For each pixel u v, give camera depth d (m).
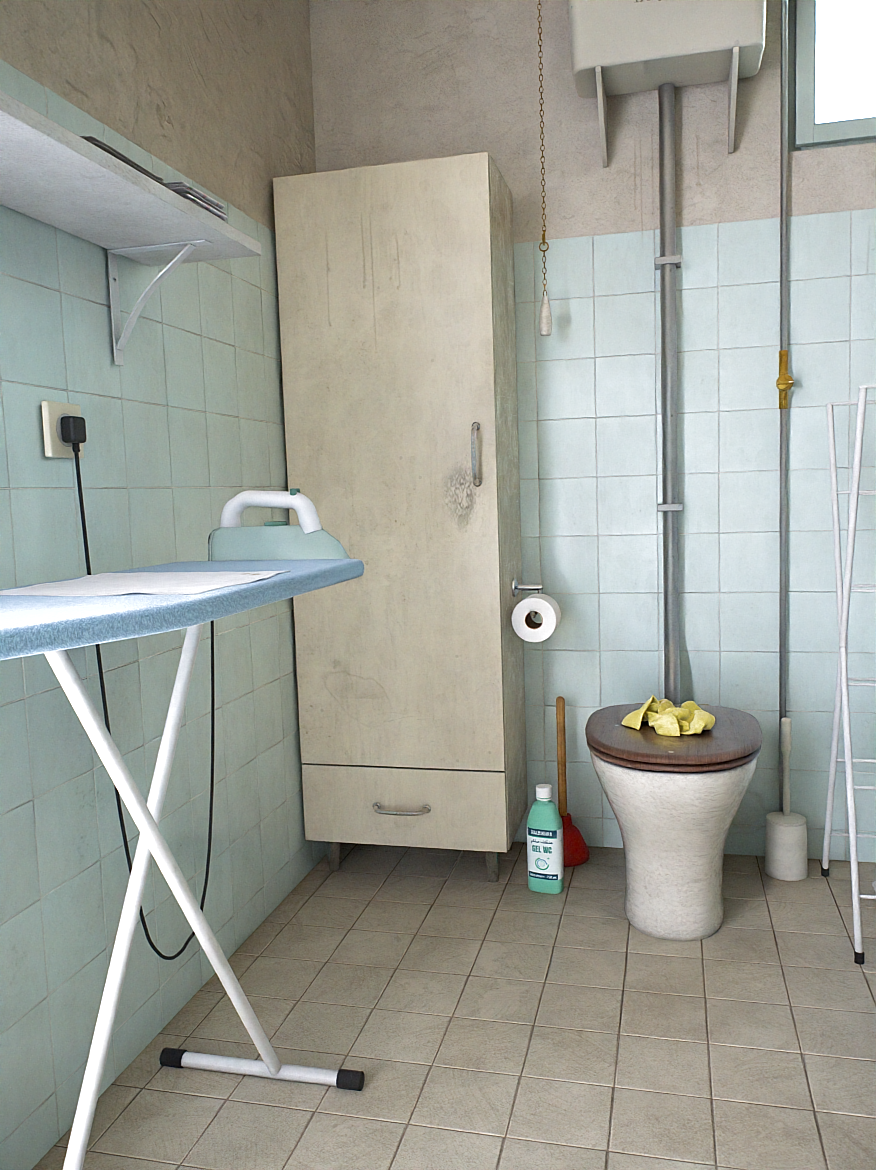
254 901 2.121
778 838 2.291
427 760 2.287
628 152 2.355
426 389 2.193
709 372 2.356
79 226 1.441
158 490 1.740
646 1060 1.594
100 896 1.553
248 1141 1.427
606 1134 1.415
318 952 2.011
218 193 1.997
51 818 1.433
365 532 2.265
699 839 1.953
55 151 1.133
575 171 2.390
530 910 2.177
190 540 1.854
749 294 2.315
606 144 2.324
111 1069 1.579
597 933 2.054
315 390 2.258
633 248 2.369
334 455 2.264
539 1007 1.769
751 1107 1.465
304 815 2.381
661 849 1.982
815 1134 1.400
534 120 2.402
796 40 2.252
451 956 1.974
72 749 1.484
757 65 2.176
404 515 2.237
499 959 1.954
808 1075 1.540
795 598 2.363
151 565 1.714
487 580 2.205
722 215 2.318
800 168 2.265
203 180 1.933
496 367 2.176
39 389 1.414
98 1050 1.186
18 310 1.371
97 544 1.554
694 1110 1.463
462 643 2.235
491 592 2.206
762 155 2.282
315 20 2.510
